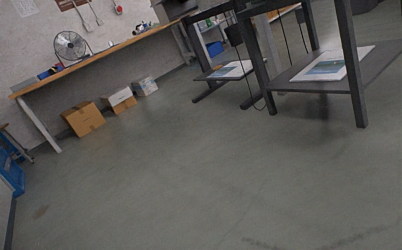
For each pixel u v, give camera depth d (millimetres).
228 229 1031
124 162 1989
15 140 3006
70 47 3142
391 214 823
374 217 836
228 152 1522
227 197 1193
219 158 1505
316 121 1436
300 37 3082
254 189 1168
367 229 812
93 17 3549
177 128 2156
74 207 1690
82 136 3138
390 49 1372
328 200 961
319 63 1577
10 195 2059
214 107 2233
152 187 1523
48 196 2006
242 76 1936
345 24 1029
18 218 1881
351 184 982
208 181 1356
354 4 2912
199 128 1980
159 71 4183
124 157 2073
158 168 1693
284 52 2813
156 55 4117
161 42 4132
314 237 859
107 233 1317
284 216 978
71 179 2116
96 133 3008
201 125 2014
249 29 1466
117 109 3386
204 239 1036
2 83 3114
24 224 1763
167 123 2354
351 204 909
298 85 1441
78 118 3088
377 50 1425
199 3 1197
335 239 825
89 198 1714
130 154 2077
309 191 1033
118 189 1663
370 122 1247
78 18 3452
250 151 1440
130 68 3922
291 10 5058
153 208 1344
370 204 881
